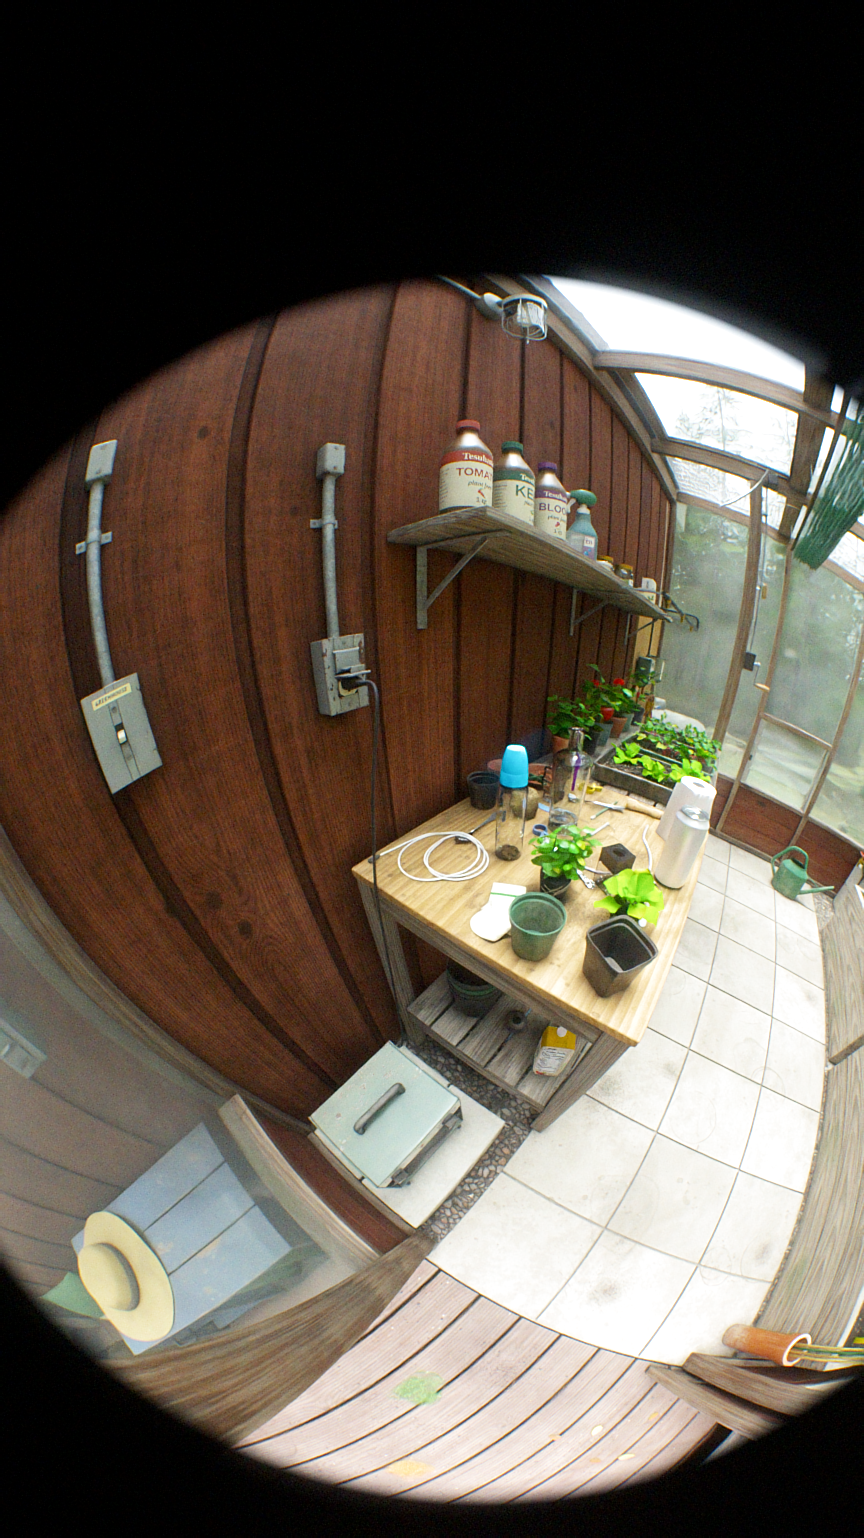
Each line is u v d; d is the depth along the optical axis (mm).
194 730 319
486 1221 714
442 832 729
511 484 321
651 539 1106
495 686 790
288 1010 671
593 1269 570
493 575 583
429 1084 625
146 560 137
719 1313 326
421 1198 641
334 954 752
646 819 816
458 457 245
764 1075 986
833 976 1228
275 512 219
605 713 1033
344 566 353
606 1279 537
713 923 1629
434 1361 325
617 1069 1092
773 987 1300
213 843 412
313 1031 767
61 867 210
